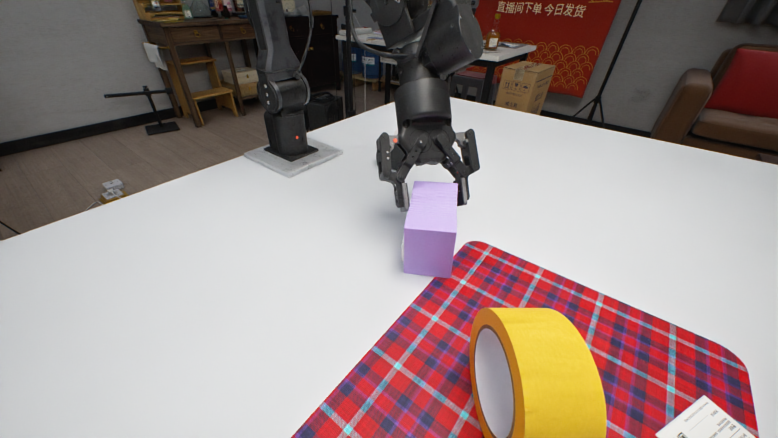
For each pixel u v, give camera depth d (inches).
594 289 15.58
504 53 65.60
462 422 10.54
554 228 19.58
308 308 14.28
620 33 98.69
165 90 102.06
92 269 15.93
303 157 26.08
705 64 90.45
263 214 20.11
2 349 12.37
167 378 11.60
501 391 10.70
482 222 19.93
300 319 13.79
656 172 26.17
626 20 96.50
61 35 87.54
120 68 99.84
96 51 94.13
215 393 11.21
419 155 16.24
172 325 13.41
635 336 13.36
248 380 11.60
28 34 83.04
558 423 7.36
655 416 10.83
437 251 14.80
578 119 116.16
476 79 97.24
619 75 103.49
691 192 23.60
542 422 7.36
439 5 14.06
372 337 13.15
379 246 17.84
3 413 10.54
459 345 12.84
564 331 8.44
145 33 100.07
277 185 23.10
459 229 19.29
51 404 10.80
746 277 16.48
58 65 89.37
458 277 15.91
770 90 74.39
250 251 17.27
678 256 17.71
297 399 11.11
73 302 14.26
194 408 10.80
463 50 14.18
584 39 96.16
